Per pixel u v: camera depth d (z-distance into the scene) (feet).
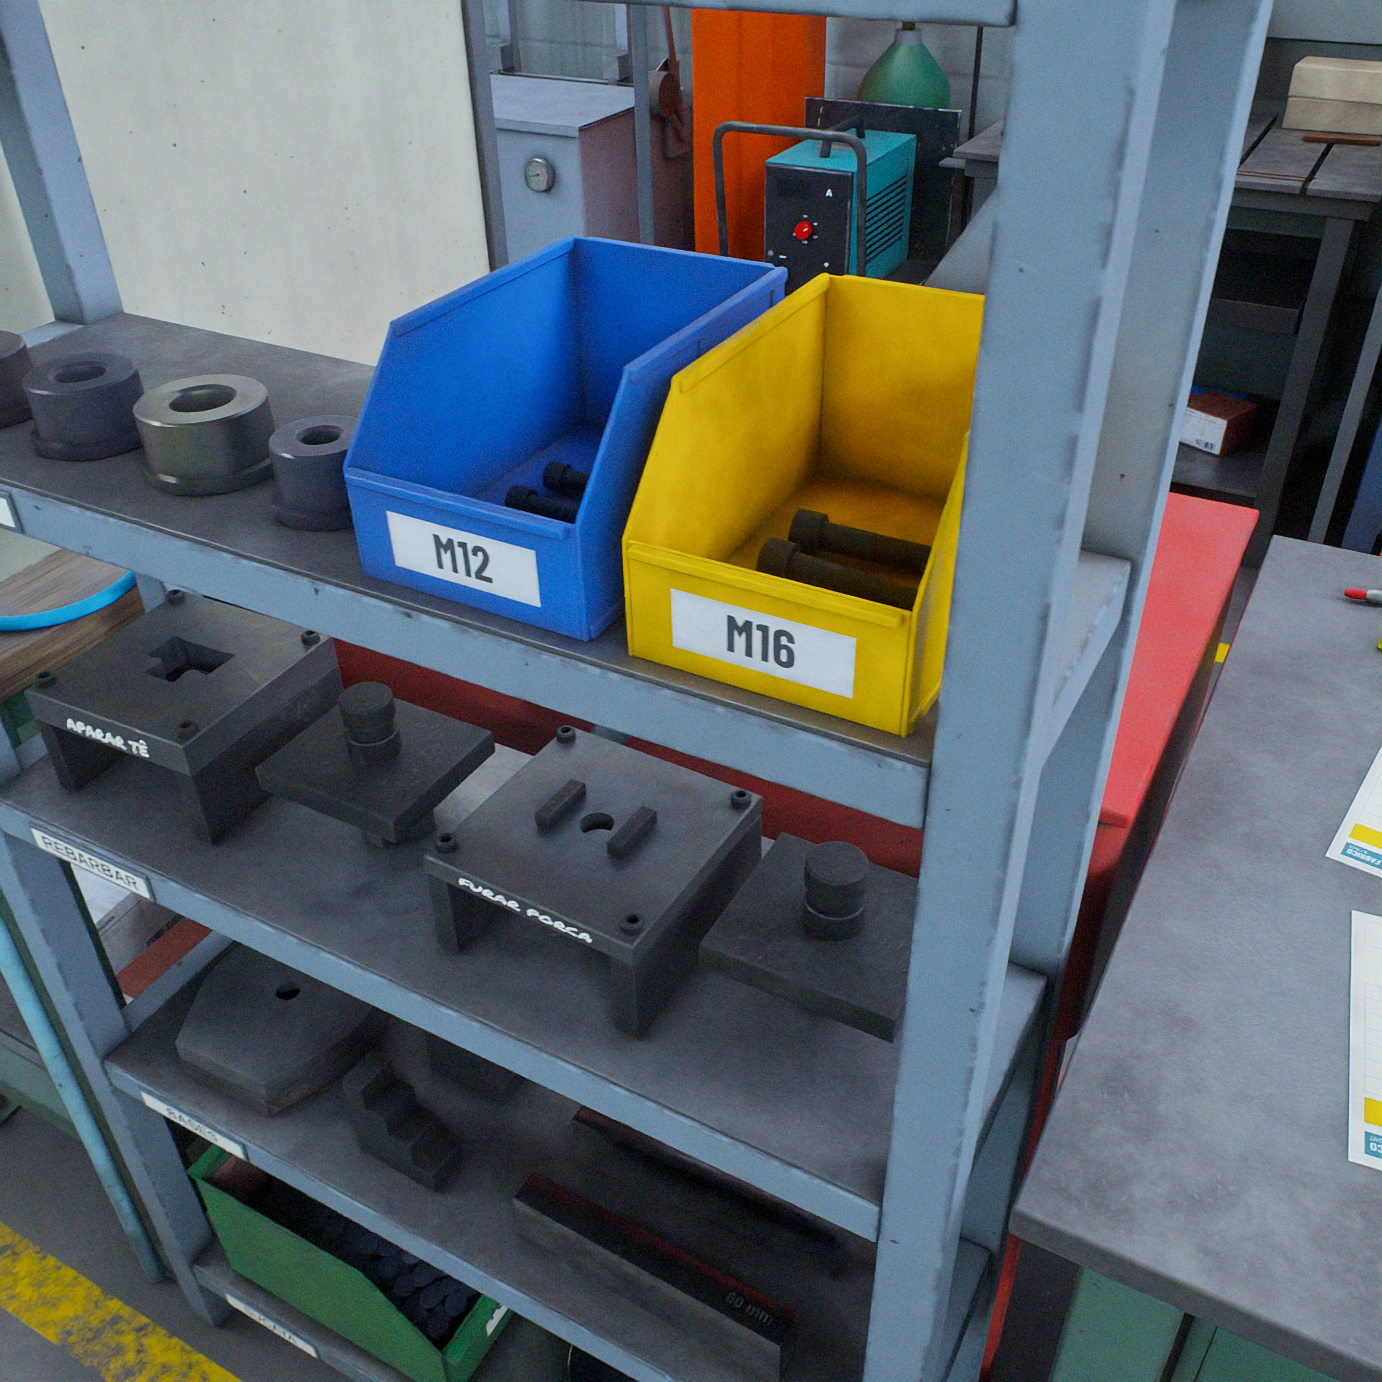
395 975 2.983
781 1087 2.710
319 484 2.426
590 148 10.830
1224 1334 2.680
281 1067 3.947
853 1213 2.539
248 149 4.053
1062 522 1.556
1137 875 3.932
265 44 4.003
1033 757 1.817
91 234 3.372
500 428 2.561
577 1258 3.520
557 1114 3.984
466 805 3.469
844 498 2.510
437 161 4.822
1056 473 1.524
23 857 3.709
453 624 2.216
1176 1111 2.491
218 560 2.446
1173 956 2.813
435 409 2.369
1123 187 1.344
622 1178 3.779
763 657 1.961
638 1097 2.714
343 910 3.157
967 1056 2.129
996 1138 3.335
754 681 1.999
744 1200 3.533
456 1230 3.674
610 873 2.830
